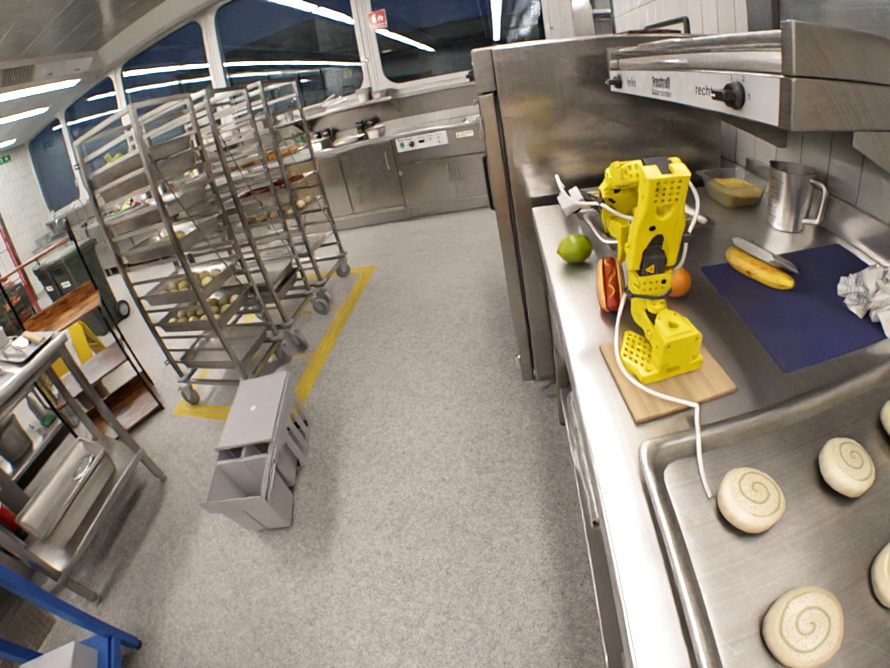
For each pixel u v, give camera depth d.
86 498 0.705
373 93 3.513
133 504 0.959
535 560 0.915
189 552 0.839
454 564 0.923
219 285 1.470
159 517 0.942
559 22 3.570
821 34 0.226
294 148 2.291
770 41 0.382
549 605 0.777
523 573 0.880
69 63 2.464
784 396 0.358
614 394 0.425
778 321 0.470
